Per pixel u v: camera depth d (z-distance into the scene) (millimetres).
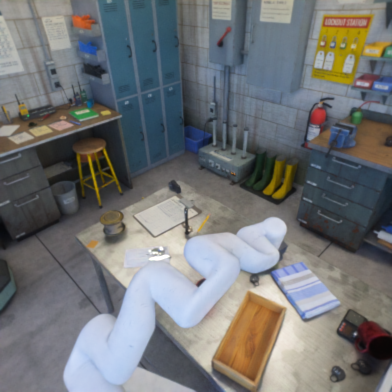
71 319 2173
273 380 988
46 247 2759
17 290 2394
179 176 3633
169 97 3516
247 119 3520
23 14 2657
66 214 3100
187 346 1085
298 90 2932
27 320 2183
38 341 2056
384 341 1042
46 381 1858
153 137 3593
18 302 2306
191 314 631
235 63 3156
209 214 1646
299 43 2598
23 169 2525
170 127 3715
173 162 3909
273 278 1305
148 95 3305
